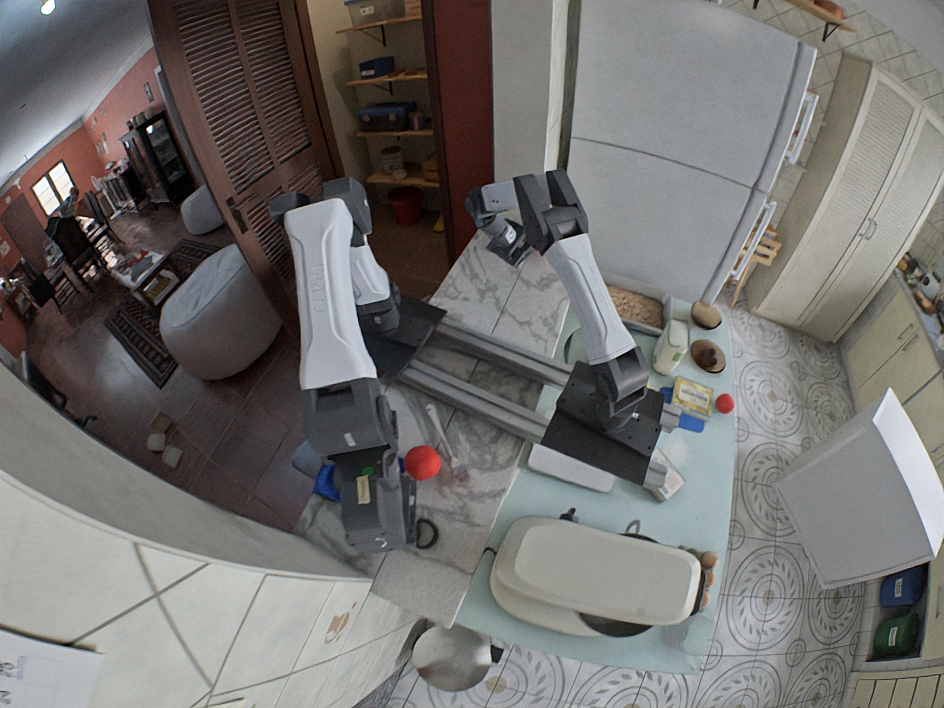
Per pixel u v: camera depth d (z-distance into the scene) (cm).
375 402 30.2
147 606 10.3
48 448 8.4
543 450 82.2
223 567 17.3
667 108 73.9
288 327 170.9
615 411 51.6
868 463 76.8
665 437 83.6
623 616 33.7
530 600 58.9
